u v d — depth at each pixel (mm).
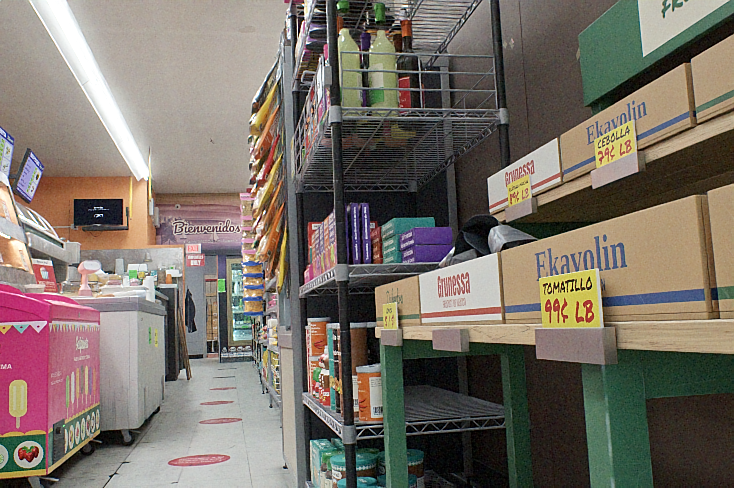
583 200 1299
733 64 817
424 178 2719
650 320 529
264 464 3251
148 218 12645
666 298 508
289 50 2668
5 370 2729
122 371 3969
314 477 2302
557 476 1985
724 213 447
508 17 2246
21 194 8686
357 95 1736
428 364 2634
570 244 648
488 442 2508
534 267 724
